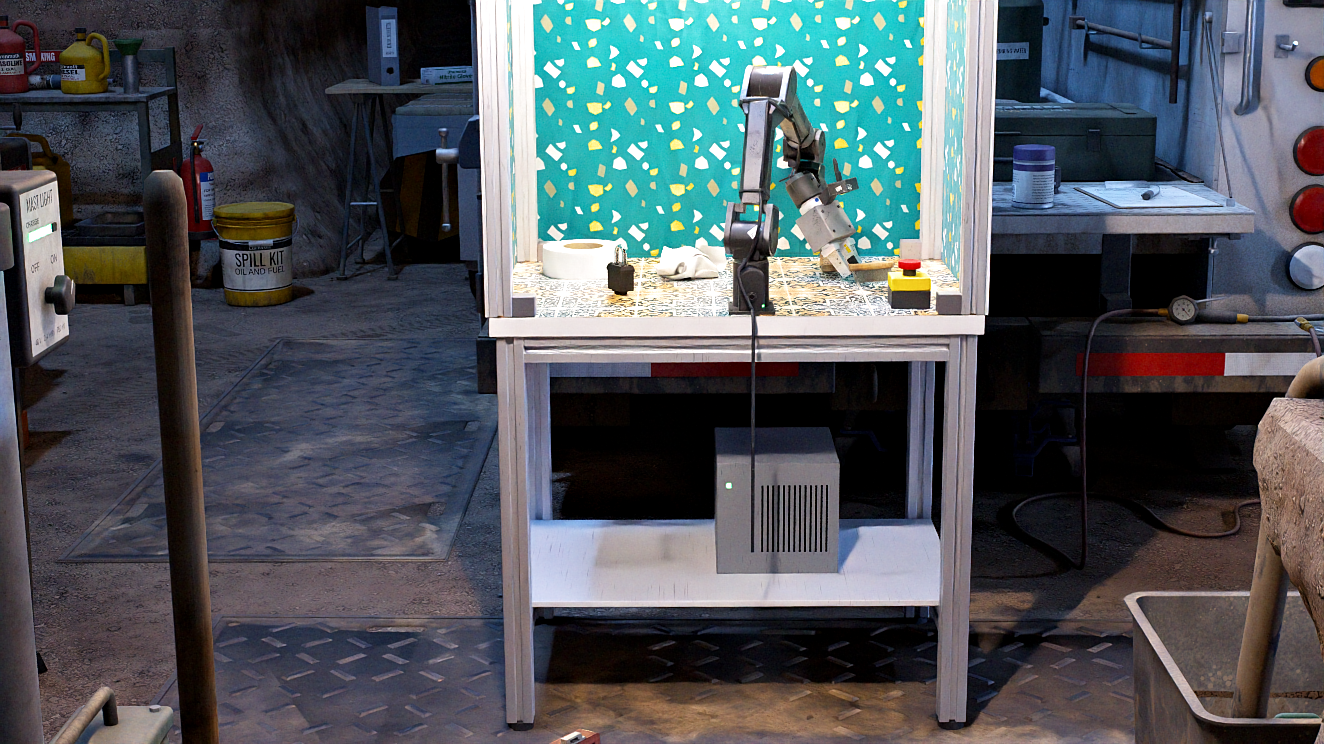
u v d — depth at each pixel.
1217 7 4.141
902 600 3.392
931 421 3.816
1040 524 4.579
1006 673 3.650
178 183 1.741
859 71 3.721
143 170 7.249
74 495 4.876
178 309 1.759
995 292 4.423
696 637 3.850
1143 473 5.002
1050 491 4.848
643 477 5.001
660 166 3.767
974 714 3.461
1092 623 3.910
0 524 1.880
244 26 8.378
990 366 4.179
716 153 3.760
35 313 1.942
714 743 3.346
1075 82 5.755
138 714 2.337
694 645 3.807
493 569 4.285
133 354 6.519
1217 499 4.768
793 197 3.556
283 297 7.386
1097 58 5.427
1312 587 2.051
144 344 6.677
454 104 9.222
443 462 5.140
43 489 4.931
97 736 2.273
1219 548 4.388
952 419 3.267
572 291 3.455
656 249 3.804
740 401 5.801
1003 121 4.270
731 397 5.851
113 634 3.901
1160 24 4.667
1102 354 4.055
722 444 3.617
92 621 3.978
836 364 4.203
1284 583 2.406
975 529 4.545
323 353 6.490
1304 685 2.942
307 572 4.274
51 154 7.448
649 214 3.788
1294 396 2.309
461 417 5.617
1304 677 2.940
